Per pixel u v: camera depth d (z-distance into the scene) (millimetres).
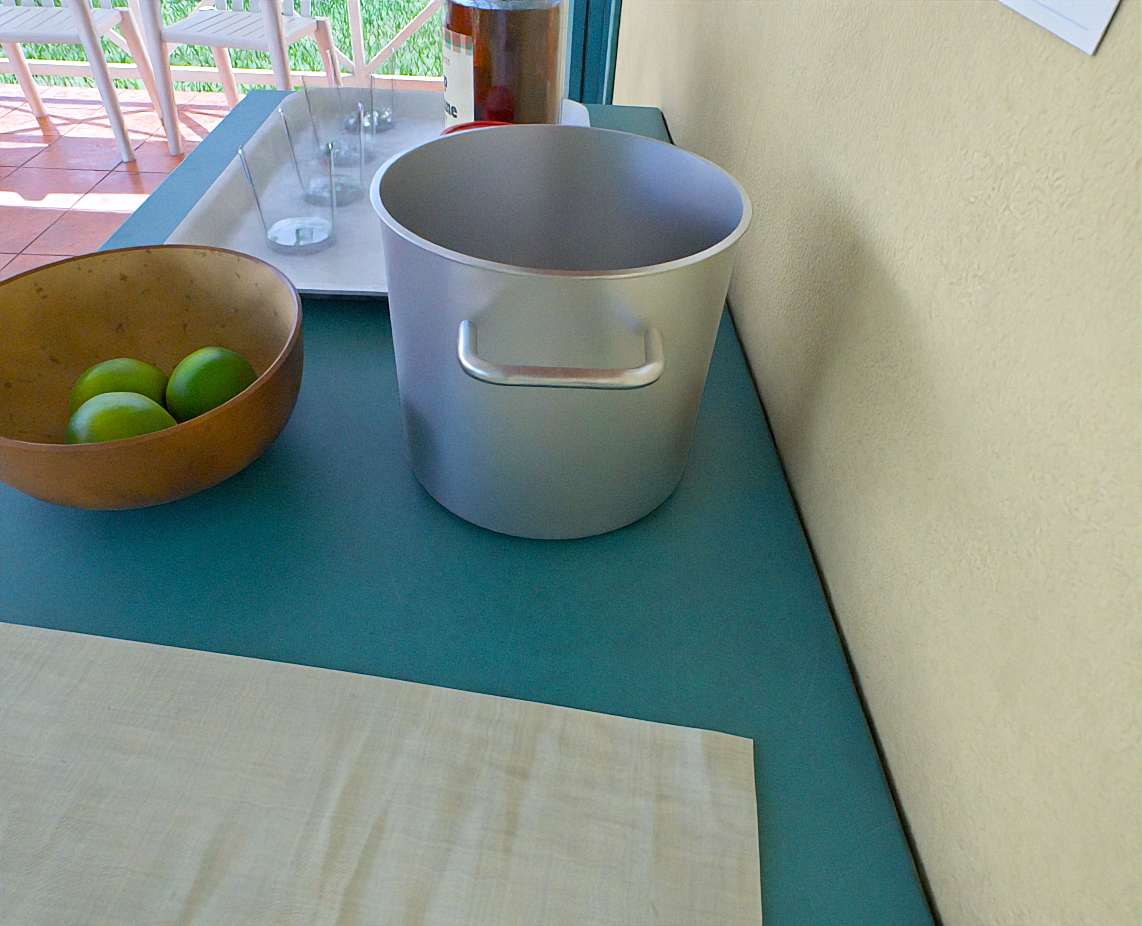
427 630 320
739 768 279
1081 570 191
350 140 728
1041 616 205
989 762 226
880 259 308
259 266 411
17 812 256
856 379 327
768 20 468
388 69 3892
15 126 3087
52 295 404
